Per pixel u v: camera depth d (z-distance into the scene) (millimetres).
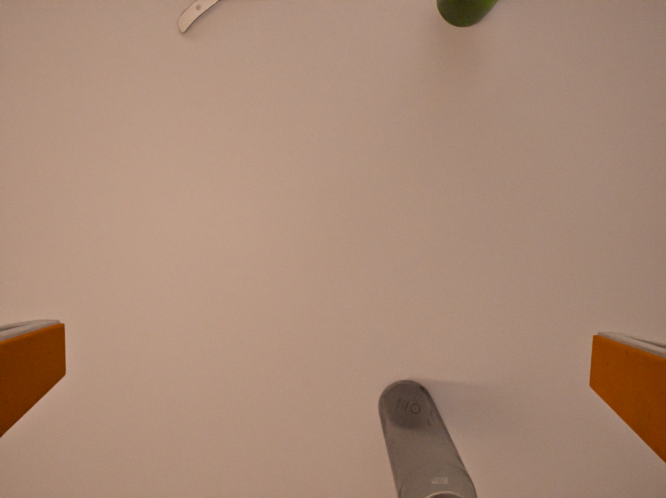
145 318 587
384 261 582
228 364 593
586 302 588
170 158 569
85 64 558
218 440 603
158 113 564
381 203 575
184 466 606
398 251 581
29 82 560
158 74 559
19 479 607
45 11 552
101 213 575
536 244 580
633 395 84
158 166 570
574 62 560
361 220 577
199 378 595
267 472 607
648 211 577
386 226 578
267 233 578
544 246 581
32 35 555
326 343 591
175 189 572
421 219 577
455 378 596
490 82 562
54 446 603
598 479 610
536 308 588
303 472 607
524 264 583
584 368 596
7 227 576
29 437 601
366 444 604
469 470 608
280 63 559
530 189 574
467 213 576
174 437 602
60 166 569
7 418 80
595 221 578
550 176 573
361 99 563
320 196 574
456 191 574
